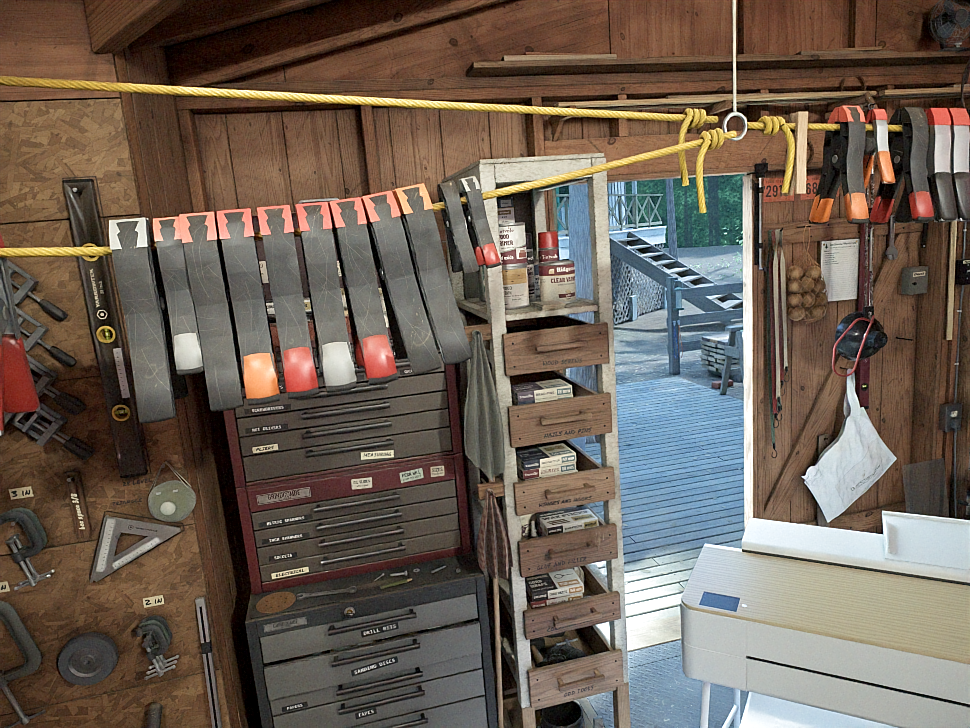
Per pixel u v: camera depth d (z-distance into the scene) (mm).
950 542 1835
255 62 2160
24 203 1503
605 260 1873
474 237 774
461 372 2385
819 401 3088
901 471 3302
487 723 2077
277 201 2366
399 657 1946
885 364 3169
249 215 673
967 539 1840
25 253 629
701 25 2635
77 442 1586
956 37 2924
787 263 2948
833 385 3092
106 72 1498
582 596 2053
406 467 2018
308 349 682
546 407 1883
